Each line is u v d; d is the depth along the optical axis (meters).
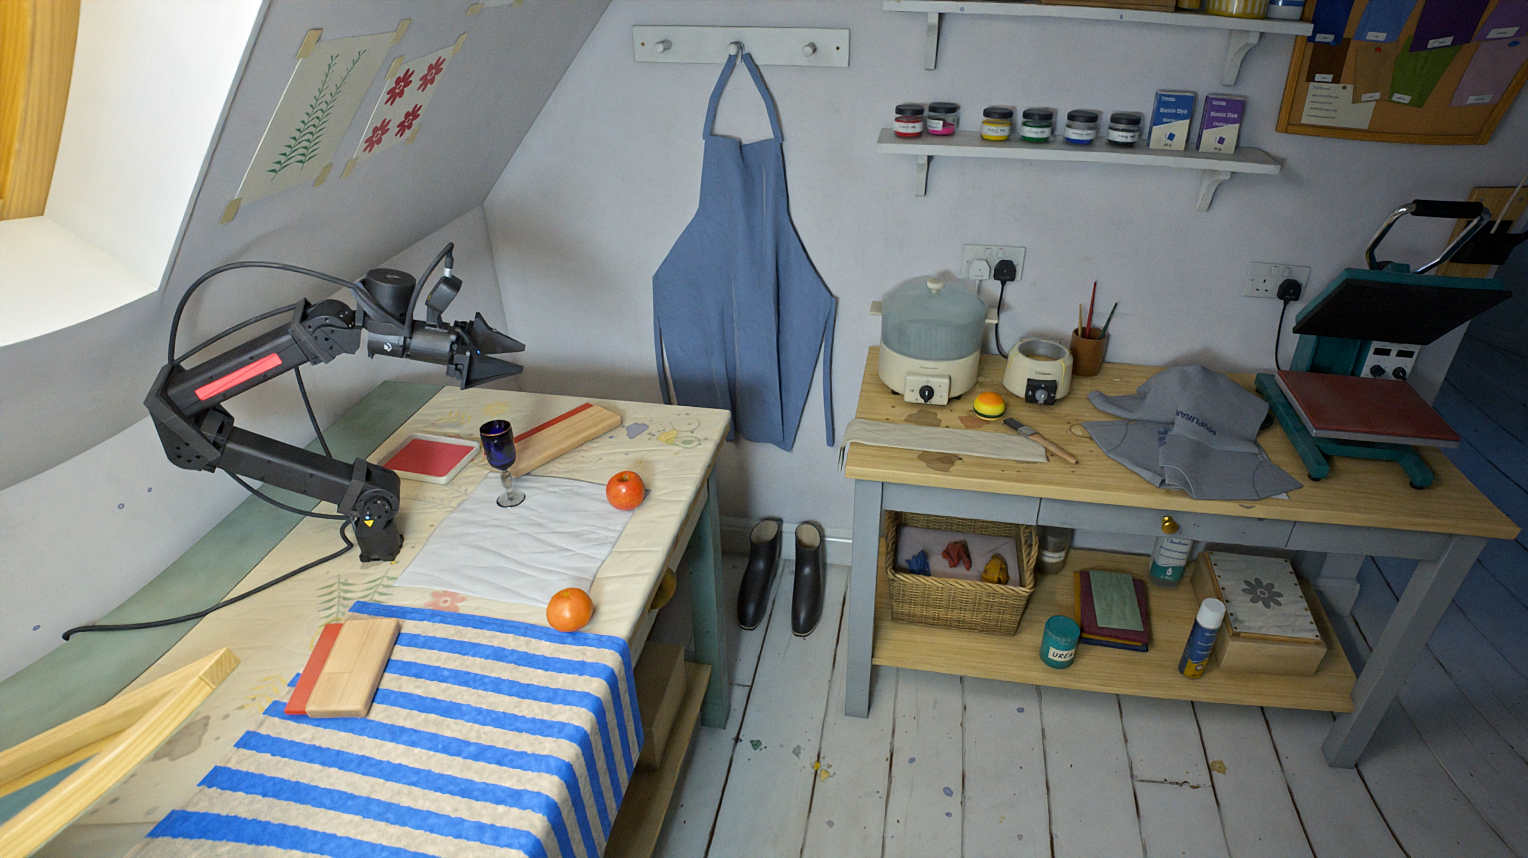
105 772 0.609
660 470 1.459
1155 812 1.803
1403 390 1.664
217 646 1.081
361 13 0.951
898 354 1.834
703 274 2.073
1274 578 2.020
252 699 1.005
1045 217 1.916
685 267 2.077
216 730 0.962
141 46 0.811
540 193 2.097
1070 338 2.056
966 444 1.713
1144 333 2.018
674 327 2.163
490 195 2.123
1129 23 1.681
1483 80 1.606
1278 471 1.622
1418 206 1.384
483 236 2.152
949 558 2.077
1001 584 2.015
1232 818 1.777
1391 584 2.433
